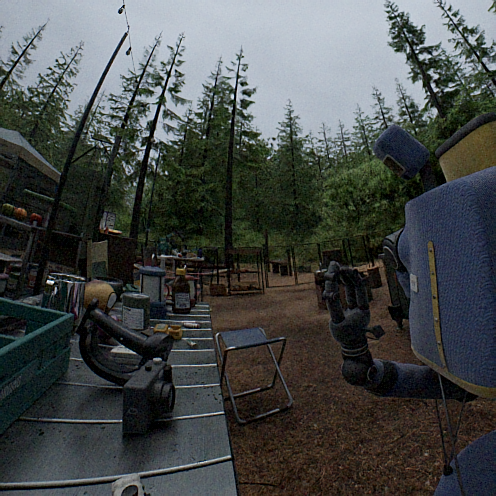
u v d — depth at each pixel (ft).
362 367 0.796
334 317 1.031
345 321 1.014
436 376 0.852
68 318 0.406
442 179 29.169
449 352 0.725
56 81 53.185
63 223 3.018
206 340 1.006
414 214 1.718
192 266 22.071
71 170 4.026
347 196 30.654
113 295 0.638
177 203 36.041
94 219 3.981
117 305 1.244
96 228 3.778
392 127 2.183
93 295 0.949
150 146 28.678
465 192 1.365
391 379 0.772
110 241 4.331
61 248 2.606
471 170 1.925
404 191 31.581
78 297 0.699
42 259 1.350
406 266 1.613
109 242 4.251
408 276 1.716
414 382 0.776
